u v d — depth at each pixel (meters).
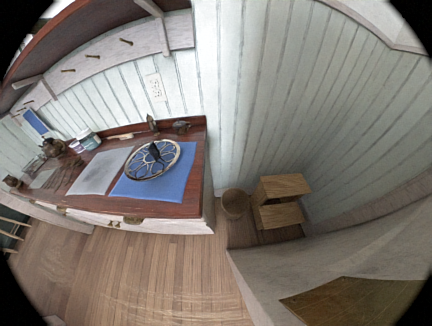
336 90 0.357
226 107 0.447
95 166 0.317
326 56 0.260
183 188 0.256
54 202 0.202
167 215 0.214
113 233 0.863
